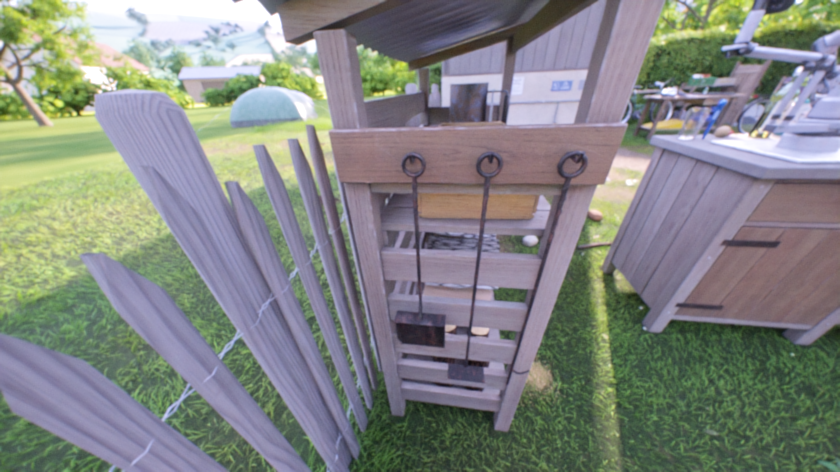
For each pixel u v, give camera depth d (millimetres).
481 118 1136
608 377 1127
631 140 5277
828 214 900
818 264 1003
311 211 544
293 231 483
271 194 425
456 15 692
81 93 23359
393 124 724
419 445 942
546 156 396
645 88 6838
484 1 661
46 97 22396
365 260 594
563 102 3406
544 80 3306
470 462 893
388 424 1004
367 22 551
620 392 1072
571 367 1155
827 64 782
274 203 436
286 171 4150
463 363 1104
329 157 5080
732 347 1226
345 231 2327
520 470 869
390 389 917
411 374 862
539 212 607
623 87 351
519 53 3193
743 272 1066
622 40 325
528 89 3383
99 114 268
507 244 2087
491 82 3400
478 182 434
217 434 999
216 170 4557
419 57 1239
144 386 1179
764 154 930
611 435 944
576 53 3114
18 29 12271
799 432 929
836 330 1279
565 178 385
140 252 2215
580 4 469
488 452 915
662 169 1289
